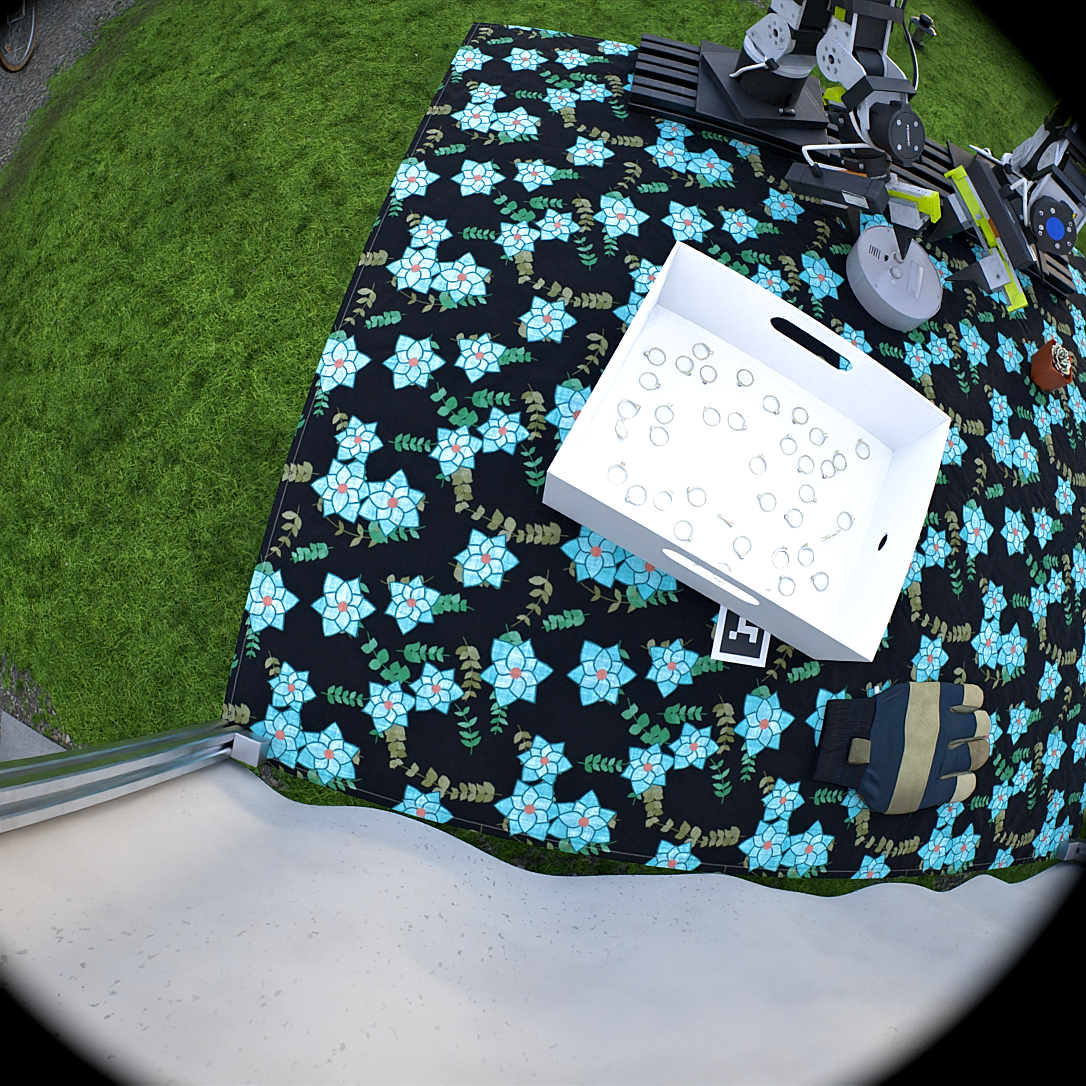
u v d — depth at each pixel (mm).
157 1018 159
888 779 517
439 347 650
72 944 191
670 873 1200
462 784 565
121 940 215
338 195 1556
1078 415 612
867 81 431
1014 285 508
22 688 1311
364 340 655
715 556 595
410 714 580
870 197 497
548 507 614
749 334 601
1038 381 614
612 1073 214
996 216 449
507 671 585
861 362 520
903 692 546
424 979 284
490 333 651
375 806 1255
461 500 618
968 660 561
